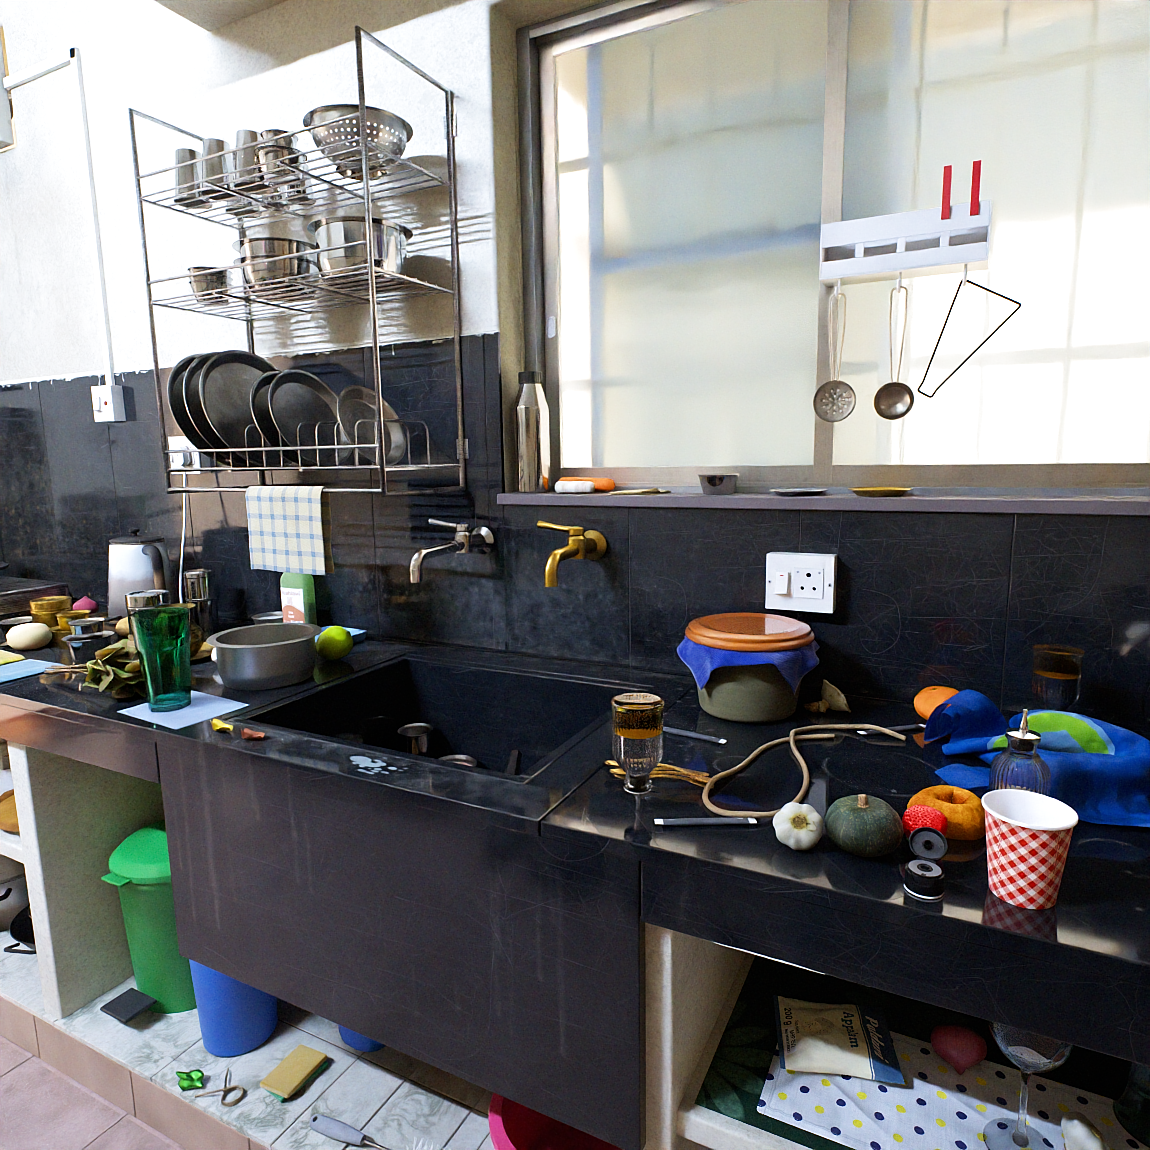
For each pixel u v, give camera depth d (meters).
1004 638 1.133
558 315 1.527
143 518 2.032
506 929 0.883
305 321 1.674
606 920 0.817
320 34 1.543
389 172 1.516
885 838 0.729
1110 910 0.658
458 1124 1.219
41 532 2.265
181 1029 1.433
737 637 1.087
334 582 1.744
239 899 1.109
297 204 1.563
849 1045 0.911
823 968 0.712
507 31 1.426
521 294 1.514
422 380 1.549
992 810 0.706
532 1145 1.177
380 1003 1.002
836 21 1.201
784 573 1.231
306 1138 1.199
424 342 1.533
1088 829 0.798
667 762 0.989
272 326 1.721
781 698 1.112
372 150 1.344
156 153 1.811
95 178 1.925
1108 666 1.077
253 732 1.108
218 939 1.147
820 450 1.307
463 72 1.408
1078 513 1.059
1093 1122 0.832
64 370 2.102
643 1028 0.829
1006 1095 0.868
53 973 1.449
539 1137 1.190
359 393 1.475
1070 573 1.082
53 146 1.982
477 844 0.885
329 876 1.011
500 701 1.447
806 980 1.064
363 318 1.599
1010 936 0.631
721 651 1.094
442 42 1.419
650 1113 0.857
